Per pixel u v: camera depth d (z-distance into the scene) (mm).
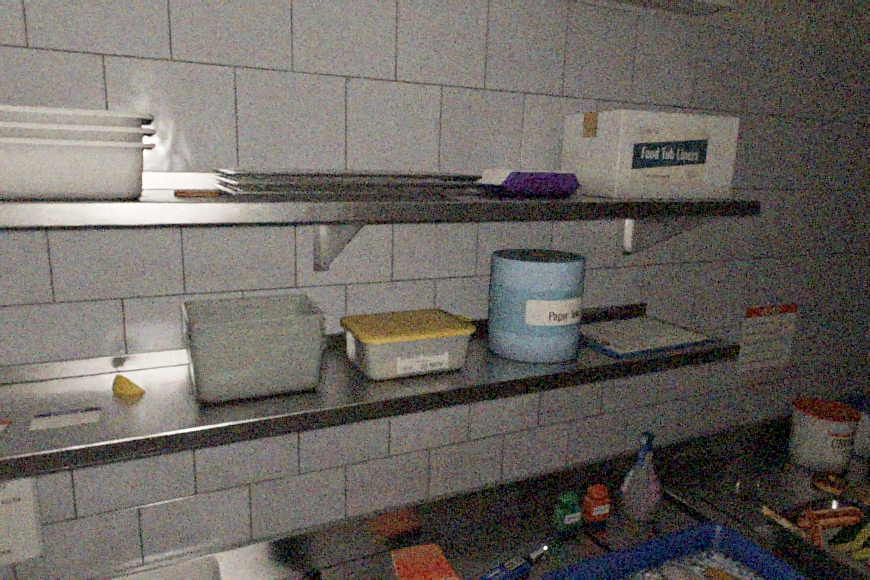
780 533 1432
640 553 1310
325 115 1146
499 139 1320
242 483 1223
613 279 1548
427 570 1287
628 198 1195
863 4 1757
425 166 1257
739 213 1263
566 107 1379
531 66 1318
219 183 1049
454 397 1043
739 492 1677
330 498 1319
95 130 735
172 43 1011
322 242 1174
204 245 1099
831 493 1692
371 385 1041
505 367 1153
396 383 1054
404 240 1270
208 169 1076
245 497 1233
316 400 969
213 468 1191
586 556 1390
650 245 1468
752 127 1657
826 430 1782
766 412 1953
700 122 1219
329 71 1132
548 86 1347
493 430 1478
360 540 1349
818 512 1455
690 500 1638
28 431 833
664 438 1761
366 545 1358
